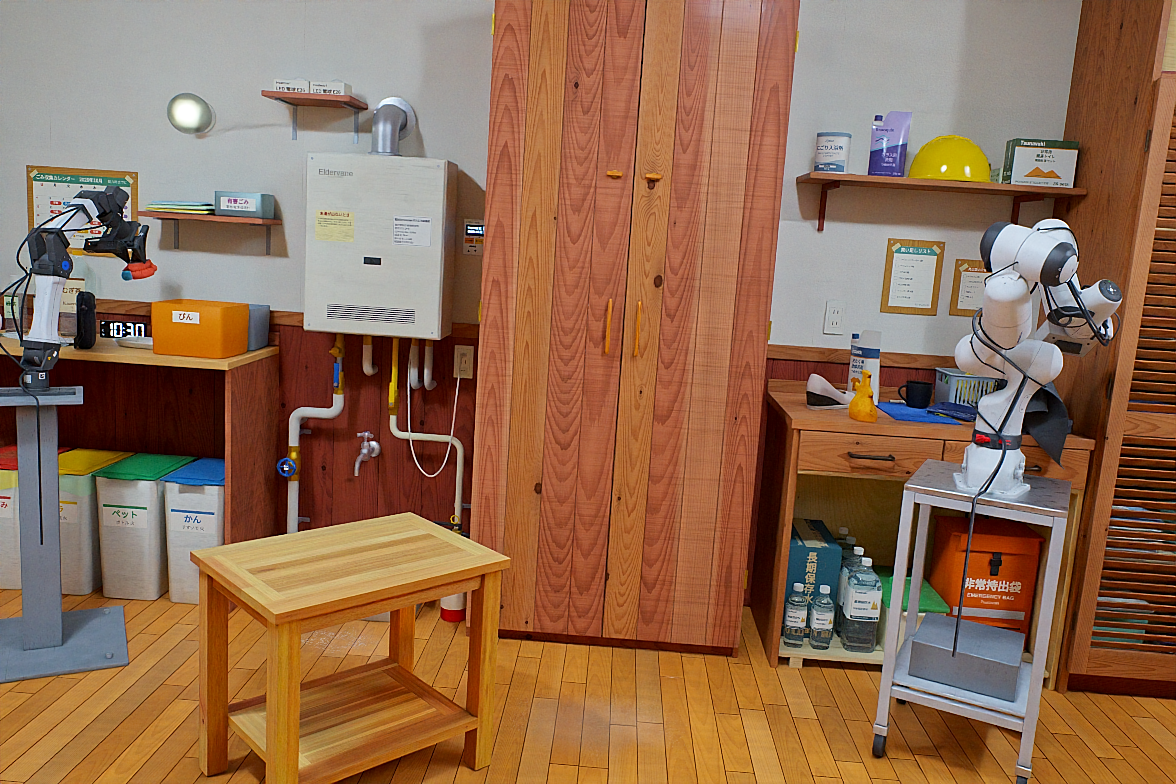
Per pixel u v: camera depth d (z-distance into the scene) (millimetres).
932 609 3019
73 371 3520
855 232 3318
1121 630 3008
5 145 3410
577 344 2933
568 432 2978
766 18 2760
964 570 2352
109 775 2237
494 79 2822
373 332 3191
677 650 3109
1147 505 2863
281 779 1971
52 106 3380
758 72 2784
